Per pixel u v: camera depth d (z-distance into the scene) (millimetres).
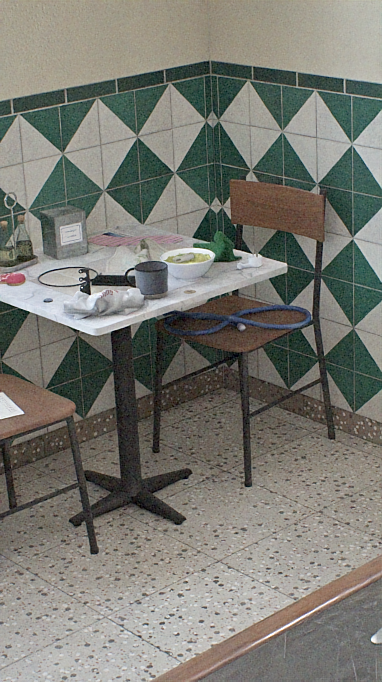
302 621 1645
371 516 4084
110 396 4697
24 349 4405
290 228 4455
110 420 4723
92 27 4292
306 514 4113
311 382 4471
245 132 4614
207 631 3547
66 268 4008
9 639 3554
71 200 4393
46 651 3495
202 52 4617
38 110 4229
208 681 1535
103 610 3664
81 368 4582
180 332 4284
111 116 4422
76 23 4248
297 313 4428
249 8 4445
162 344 4431
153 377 4811
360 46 4143
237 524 4075
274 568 3828
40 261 4091
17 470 4482
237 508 4169
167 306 3676
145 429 4738
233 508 4170
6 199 4225
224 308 4504
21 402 3847
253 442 4601
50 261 4086
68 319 3608
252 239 4730
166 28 4490
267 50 4436
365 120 4205
